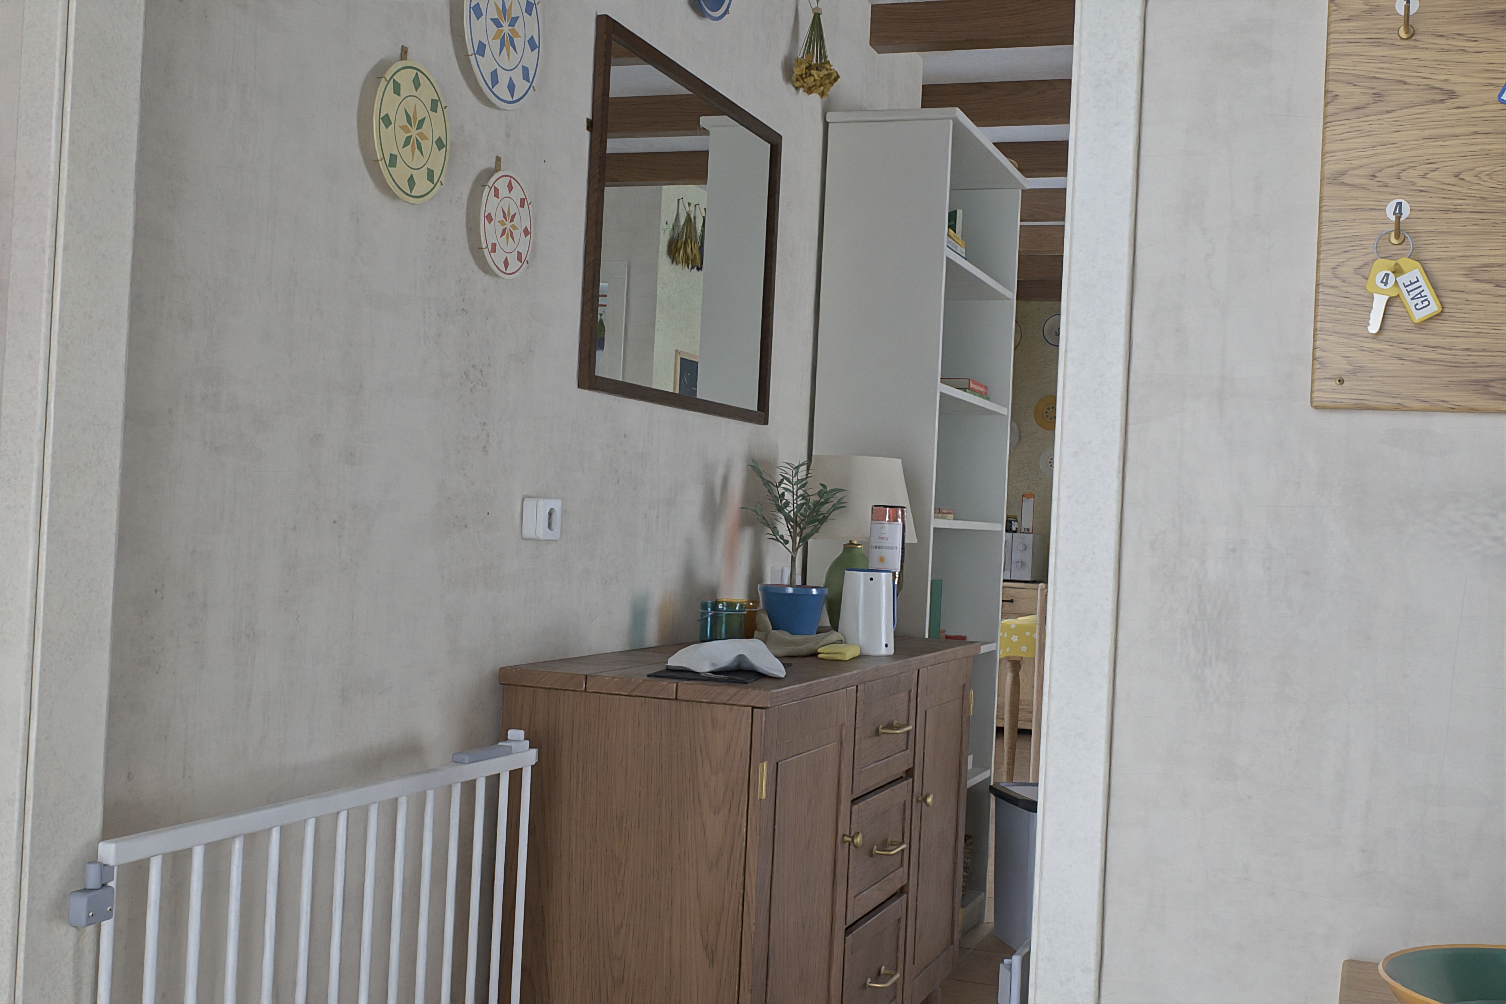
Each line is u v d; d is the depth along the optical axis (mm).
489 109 2698
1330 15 1277
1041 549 9697
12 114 1718
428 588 2586
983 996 4150
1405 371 1252
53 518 1697
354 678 2408
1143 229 1336
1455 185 1244
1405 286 1239
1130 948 1324
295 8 2215
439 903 2656
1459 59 1245
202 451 2078
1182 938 1311
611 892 2714
